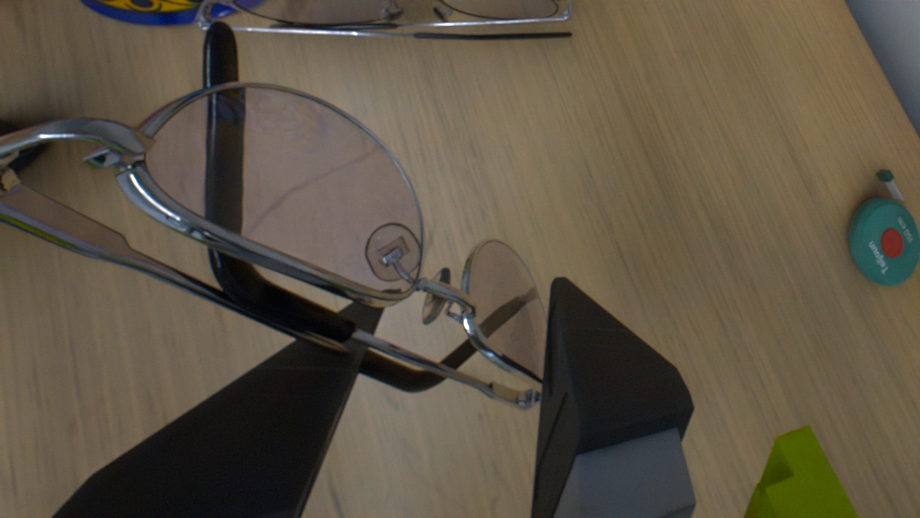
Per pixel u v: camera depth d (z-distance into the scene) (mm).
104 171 153
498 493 157
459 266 178
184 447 60
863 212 233
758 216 226
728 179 227
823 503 84
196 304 149
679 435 90
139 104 162
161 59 169
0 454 124
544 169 201
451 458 157
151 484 54
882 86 282
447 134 193
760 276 215
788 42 270
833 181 247
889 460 204
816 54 274
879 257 224
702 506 175
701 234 213
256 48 181
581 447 78
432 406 160
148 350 141
